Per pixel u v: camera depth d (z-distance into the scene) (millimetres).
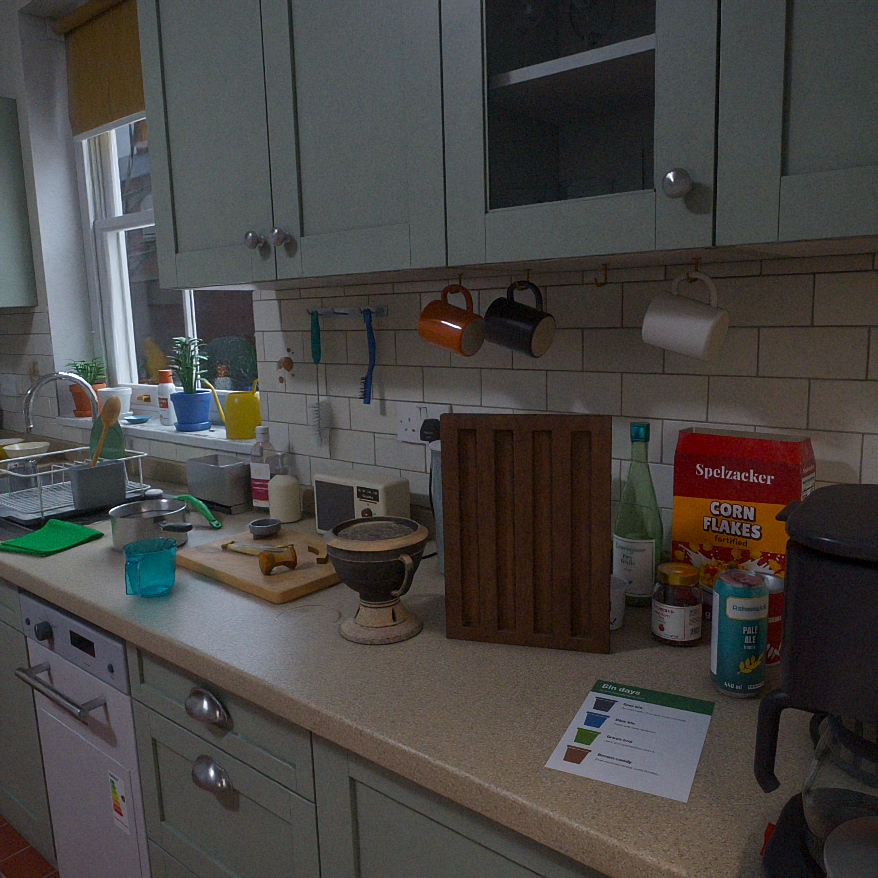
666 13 866
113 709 1407
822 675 513
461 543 1096
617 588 1172
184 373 2277
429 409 1583
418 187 1133
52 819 1702
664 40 872
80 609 1339
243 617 1225
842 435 1098
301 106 1277
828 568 501
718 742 835
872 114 760
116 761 1431
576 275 1333
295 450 1899
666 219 902
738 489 1096
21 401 2919
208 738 1199
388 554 1081
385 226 1187
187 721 1234
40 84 2586
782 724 866
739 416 1189
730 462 1099
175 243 1563
